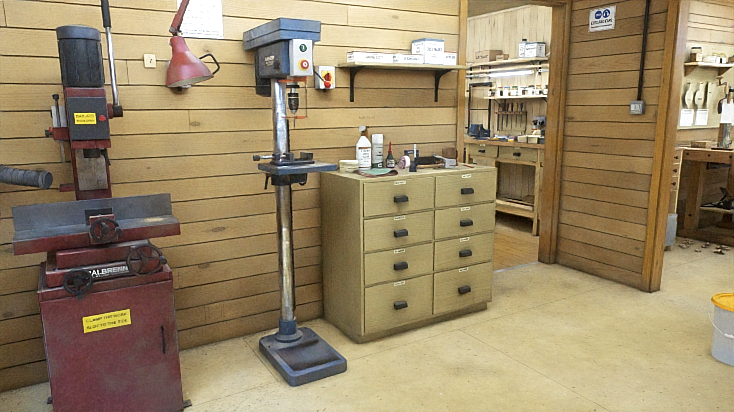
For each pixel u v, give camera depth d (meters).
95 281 1.935
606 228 3.717
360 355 2.641
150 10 2.385
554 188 4.005
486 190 3.010
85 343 1.919
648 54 3.326
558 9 3.789
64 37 1.881
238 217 2.755
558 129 3.916
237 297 2.824
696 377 2.397
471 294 3.083
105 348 1.957
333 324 3.010
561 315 3.120
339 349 2.709
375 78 3.045
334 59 2.892
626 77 3.469
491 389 2.312
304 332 2.791
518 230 5.260
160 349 2.064
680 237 4.921
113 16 2.310
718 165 4.263
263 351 2.647
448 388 2.324
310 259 3.017
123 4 2.322
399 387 2.336
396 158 3.213
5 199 2.214
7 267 2.257
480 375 2.433
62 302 1.858
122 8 2.324
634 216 3.523
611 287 3.590
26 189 2.247
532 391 2.293
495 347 2.714
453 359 2.590
